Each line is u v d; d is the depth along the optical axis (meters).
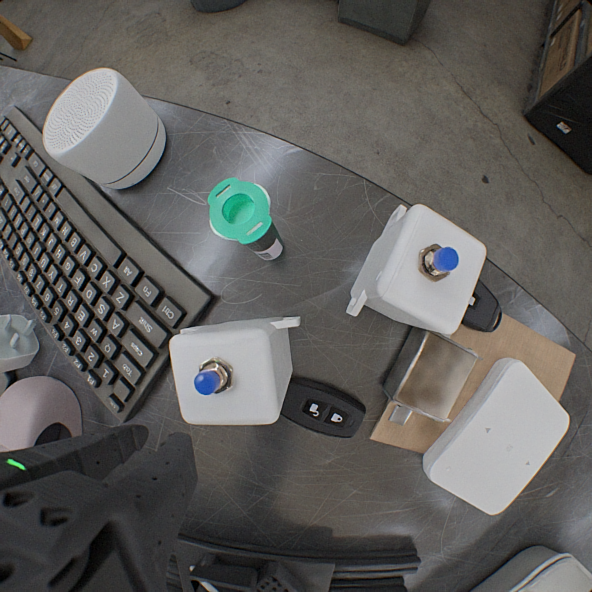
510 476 0.158
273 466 0.196
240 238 0.103
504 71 1.119
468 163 1.146
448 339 0.156
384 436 0.187
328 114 1.193
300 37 1.205
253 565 0.171
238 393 0.109
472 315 0.173
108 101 0.124
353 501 0.192
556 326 0.181
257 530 0.197
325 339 0.195
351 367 0.193
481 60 1.130
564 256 1.102
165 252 0.203
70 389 0.207
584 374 0.177
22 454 0.050
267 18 1.220
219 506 0.199
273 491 0.196
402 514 0.189
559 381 0.175
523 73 1.108
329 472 0.194
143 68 1.270
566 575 0.122
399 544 0.188
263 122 1.213
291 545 0.195
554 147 1.100
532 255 1.120
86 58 1.314
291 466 0.196
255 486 0.197
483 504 0.159
